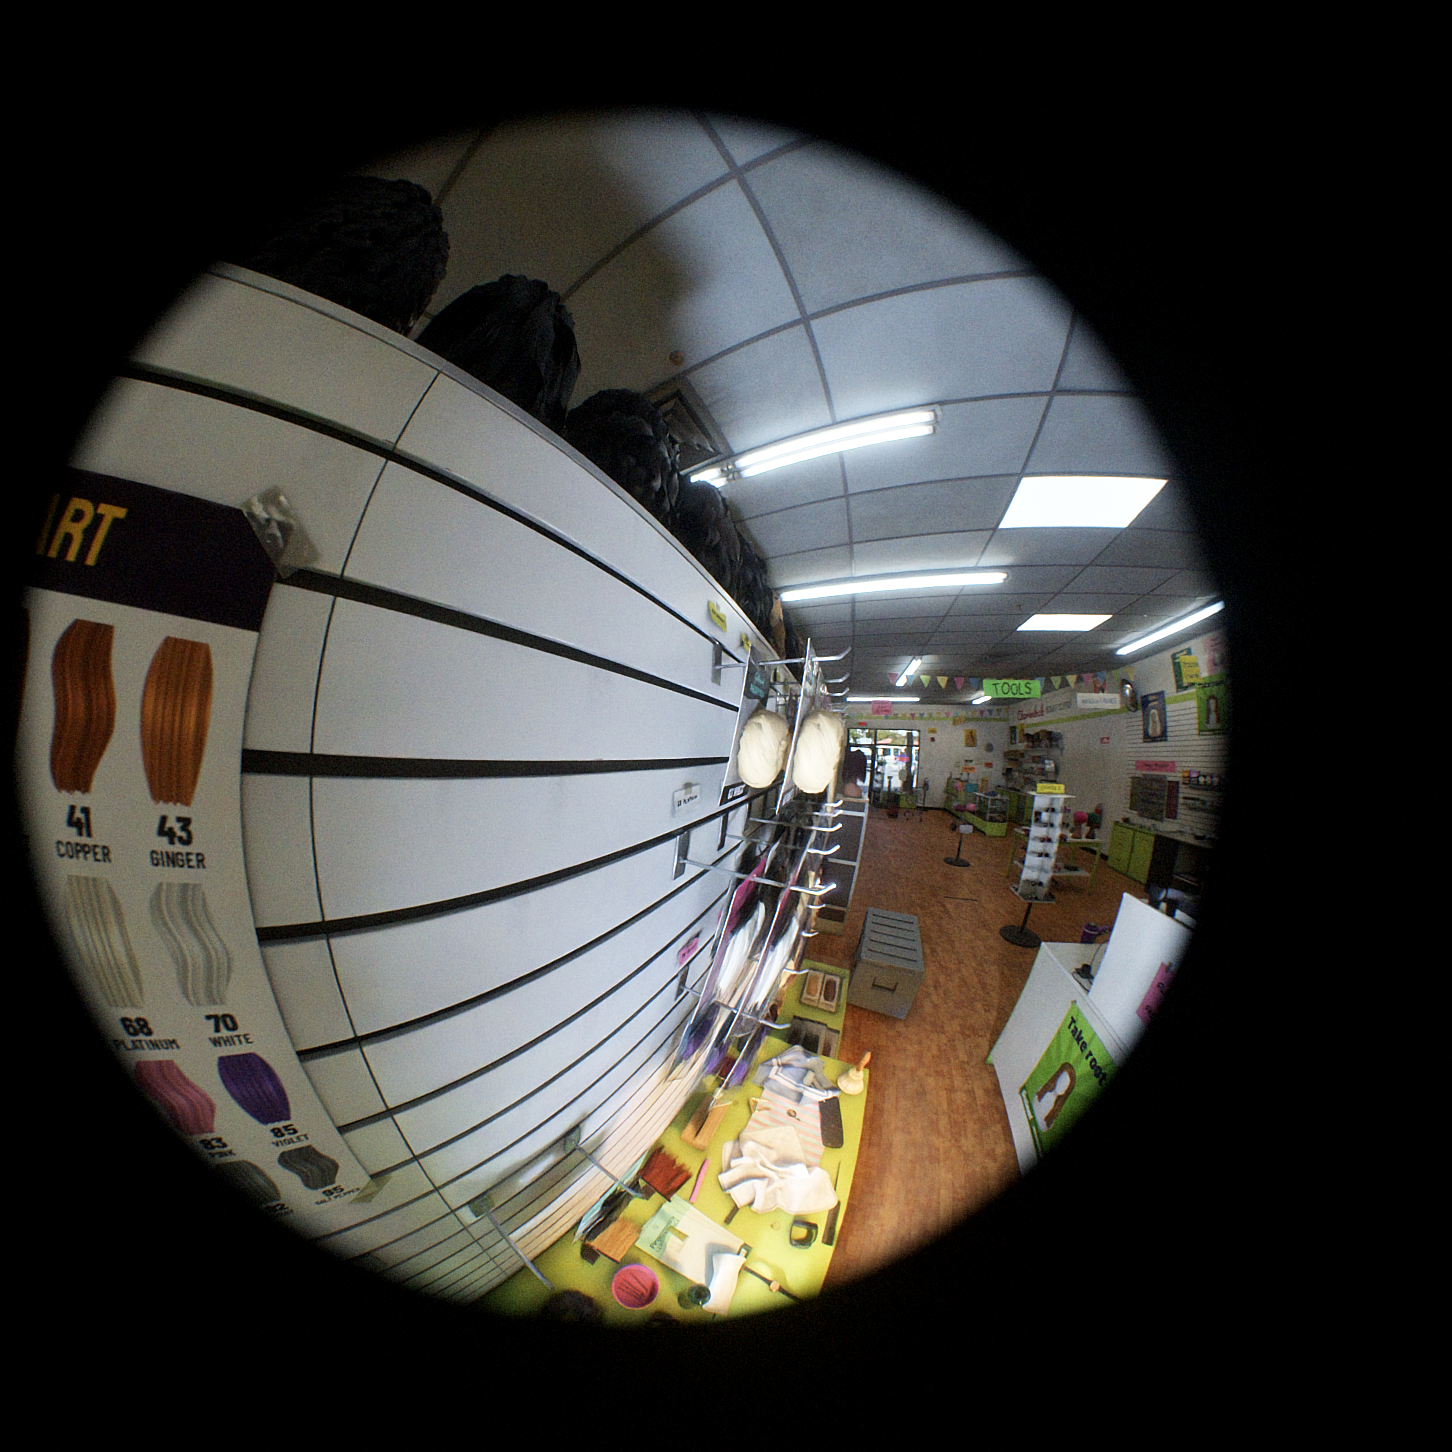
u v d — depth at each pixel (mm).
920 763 7702
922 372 548
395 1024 96
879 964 1344
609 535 221
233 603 60
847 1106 349
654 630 269
